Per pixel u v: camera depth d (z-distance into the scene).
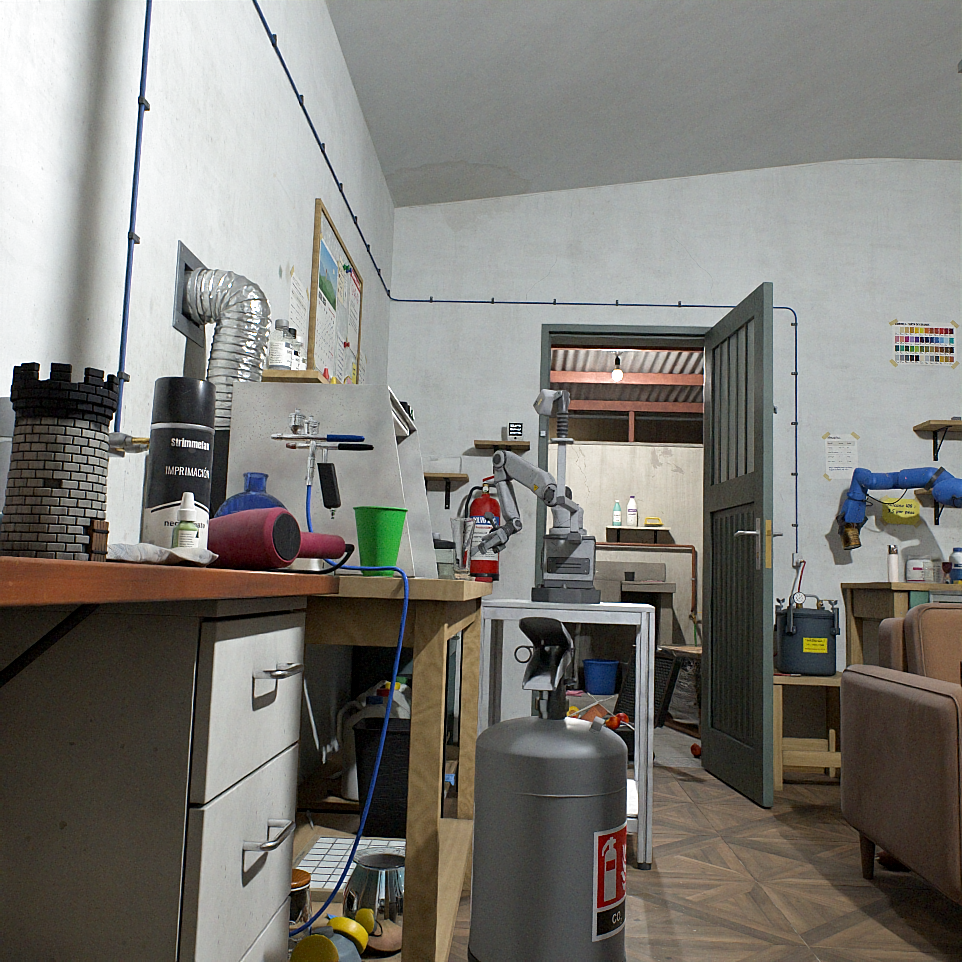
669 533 7.651
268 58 2.396
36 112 1.288
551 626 1.174
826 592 4.365
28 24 1.262
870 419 4.443
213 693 0.902
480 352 4.563
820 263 4.535
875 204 4.555
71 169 1.389
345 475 1.609
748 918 2.326
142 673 0.904
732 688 3.954
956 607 2.619
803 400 4.467
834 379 4.471
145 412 1.685
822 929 2.267
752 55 3.573
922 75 3.837
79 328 1.429
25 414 0.614
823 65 3.693
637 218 4.601
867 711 2.552
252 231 2.301
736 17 3.316
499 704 3.302
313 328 2.908
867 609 4.102
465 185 4.480
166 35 1.733
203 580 0.740
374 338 4.166
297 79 2.693
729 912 2.365
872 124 4.238
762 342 3.713
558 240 4.607
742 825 3.259
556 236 4.610
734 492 3.979
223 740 0.937
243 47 2.189
